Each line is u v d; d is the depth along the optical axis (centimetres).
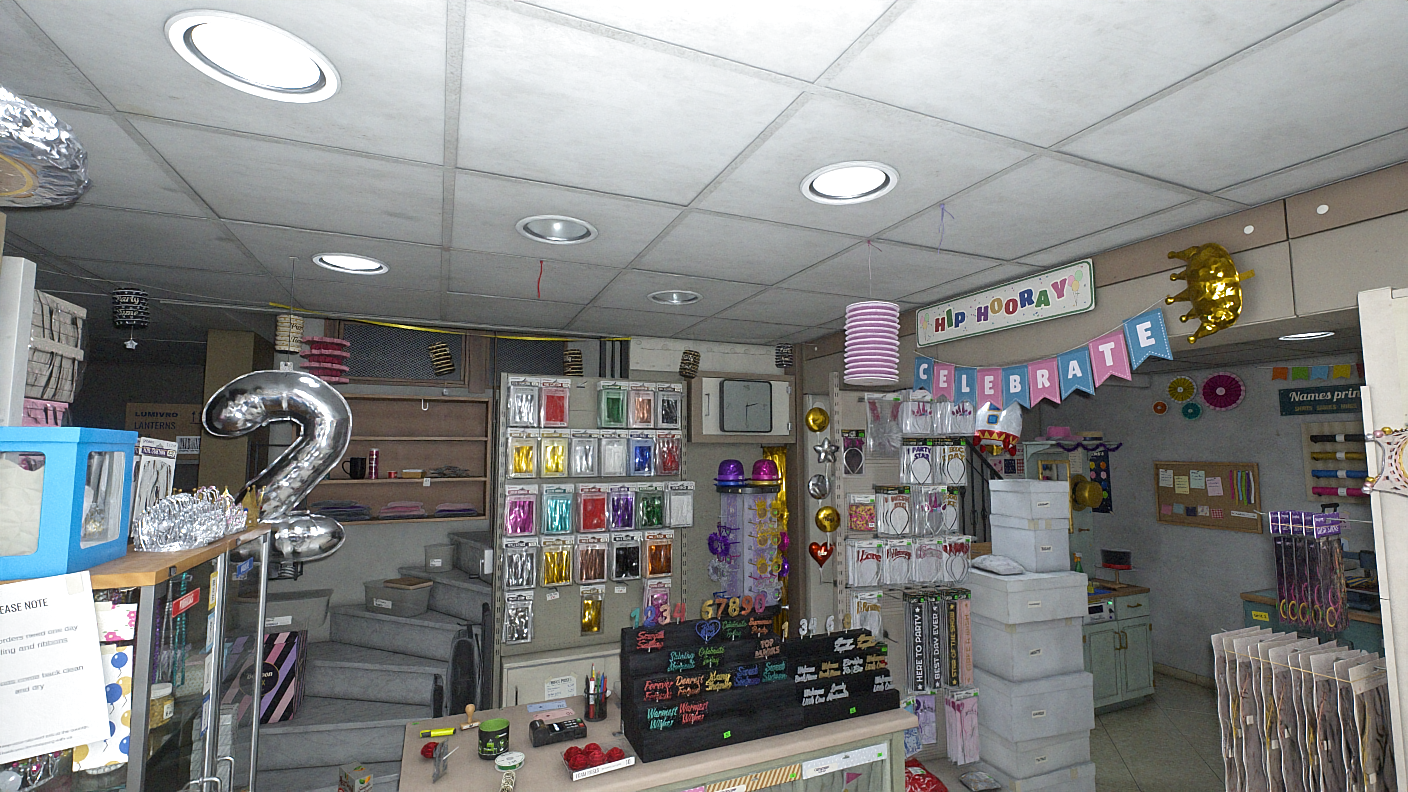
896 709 224.8
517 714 221.1
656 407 326.1
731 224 176.8
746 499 311.6
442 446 396.5
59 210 165.5
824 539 359.2
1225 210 167.1
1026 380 224.6
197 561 131.1
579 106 116.5
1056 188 153.1
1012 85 109.9
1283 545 126.8
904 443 328.7
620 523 311.3
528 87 110.3
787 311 287.1
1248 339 187.0
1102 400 562.5
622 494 313.5
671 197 158.5
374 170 142.5
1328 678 120.3
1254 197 158.5
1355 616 356.9
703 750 193.8
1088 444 488.3
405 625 341.4
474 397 382.9
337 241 190.2
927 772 300.5
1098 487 473.5
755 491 308.5
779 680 214.7
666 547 320.0
